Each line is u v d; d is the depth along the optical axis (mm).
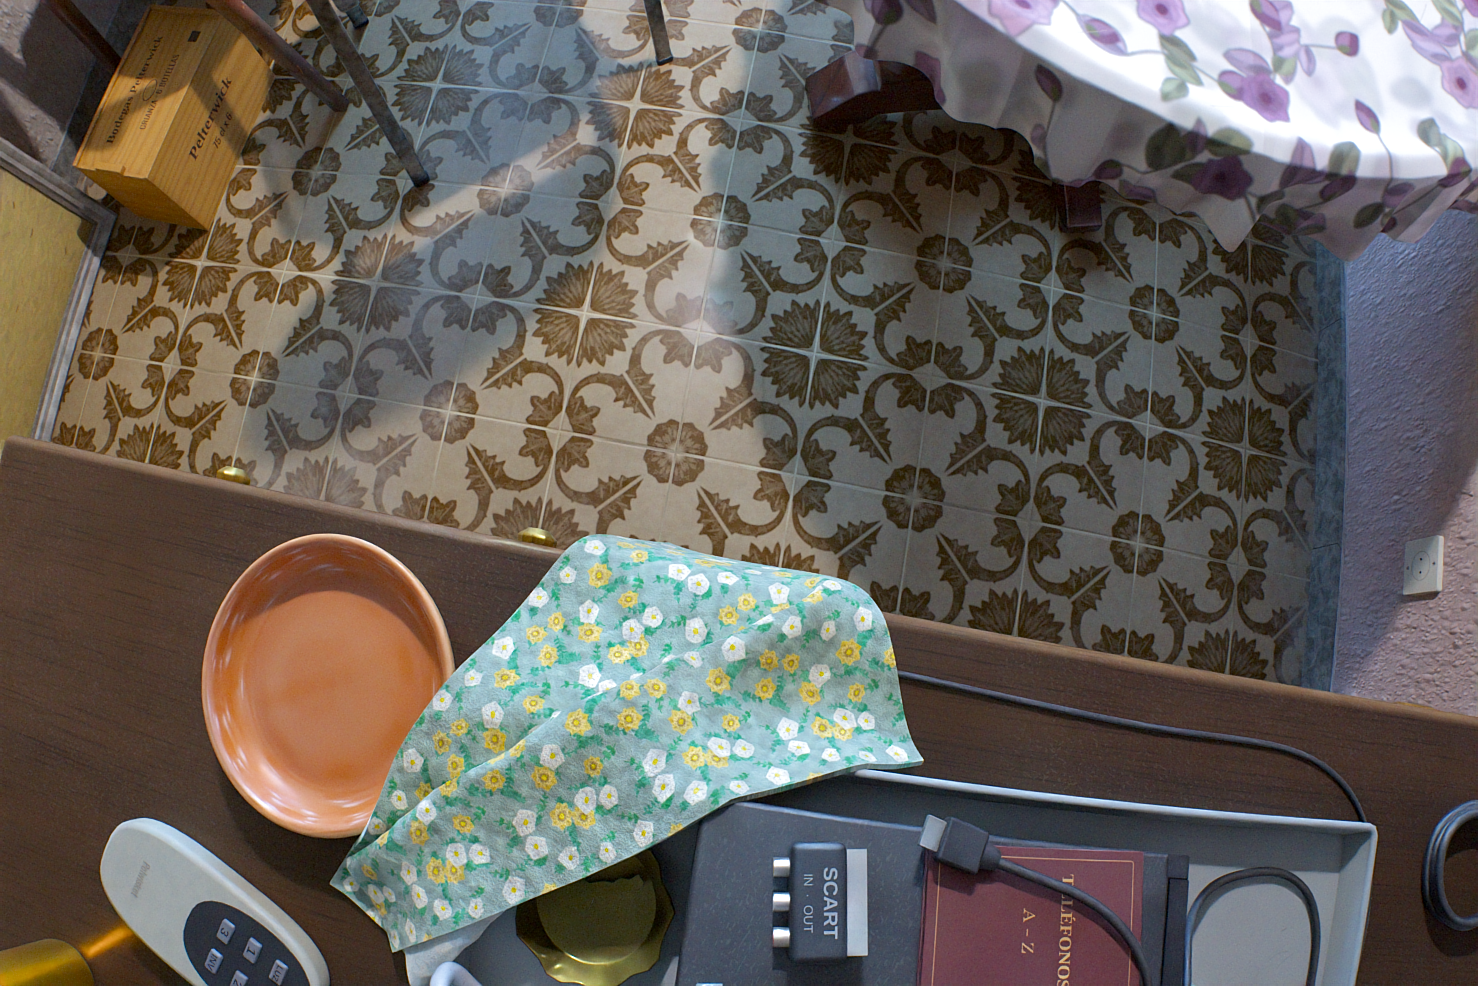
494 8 1559
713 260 1483
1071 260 1487
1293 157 702
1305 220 792
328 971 454
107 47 1357
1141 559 1415
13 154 1233
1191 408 1451
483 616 485
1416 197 758
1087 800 437
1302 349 1468
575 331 1466
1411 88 726
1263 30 731
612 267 1482
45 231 1355
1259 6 735
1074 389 1454
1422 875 459
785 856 398
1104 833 456
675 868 454
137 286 1485
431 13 1559
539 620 473
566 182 1504
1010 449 1440
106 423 1447
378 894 449
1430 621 1083
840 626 471
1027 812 457
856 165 1509
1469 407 1048
